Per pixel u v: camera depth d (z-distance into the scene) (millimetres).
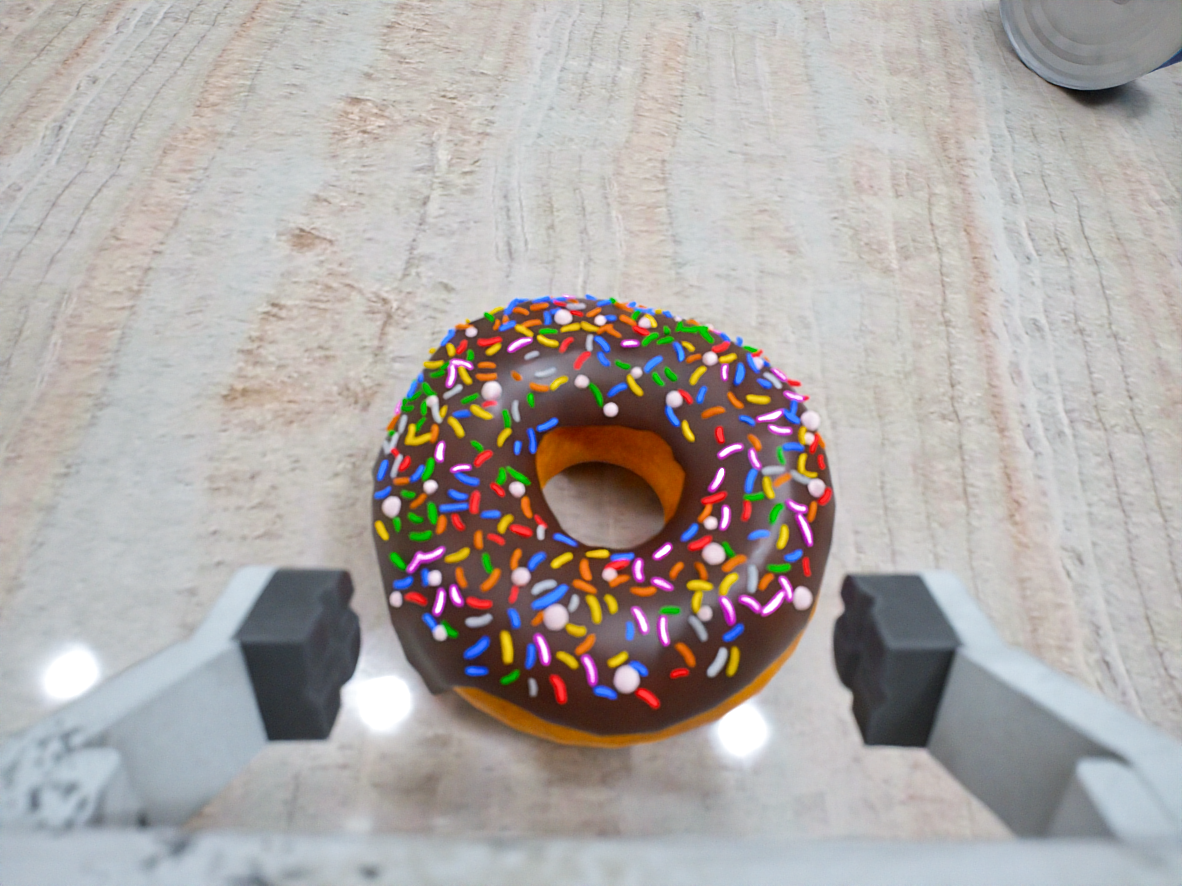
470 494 142
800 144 274
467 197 250
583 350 165
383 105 273
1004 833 158
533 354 162
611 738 135
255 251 233
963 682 88
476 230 242
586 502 194
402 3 308
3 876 54
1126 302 241
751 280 237
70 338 212
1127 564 192
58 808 68
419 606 136
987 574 189
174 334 214
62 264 226
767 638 136
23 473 189
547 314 170
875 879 55
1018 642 180
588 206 251
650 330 168
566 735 135
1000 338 230
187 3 301
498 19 306
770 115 282
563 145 267
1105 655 180
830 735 167
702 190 258
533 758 161
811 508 147
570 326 167
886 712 94
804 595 140
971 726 89
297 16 300
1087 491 203
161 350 211
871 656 94
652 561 139
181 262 229
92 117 262
